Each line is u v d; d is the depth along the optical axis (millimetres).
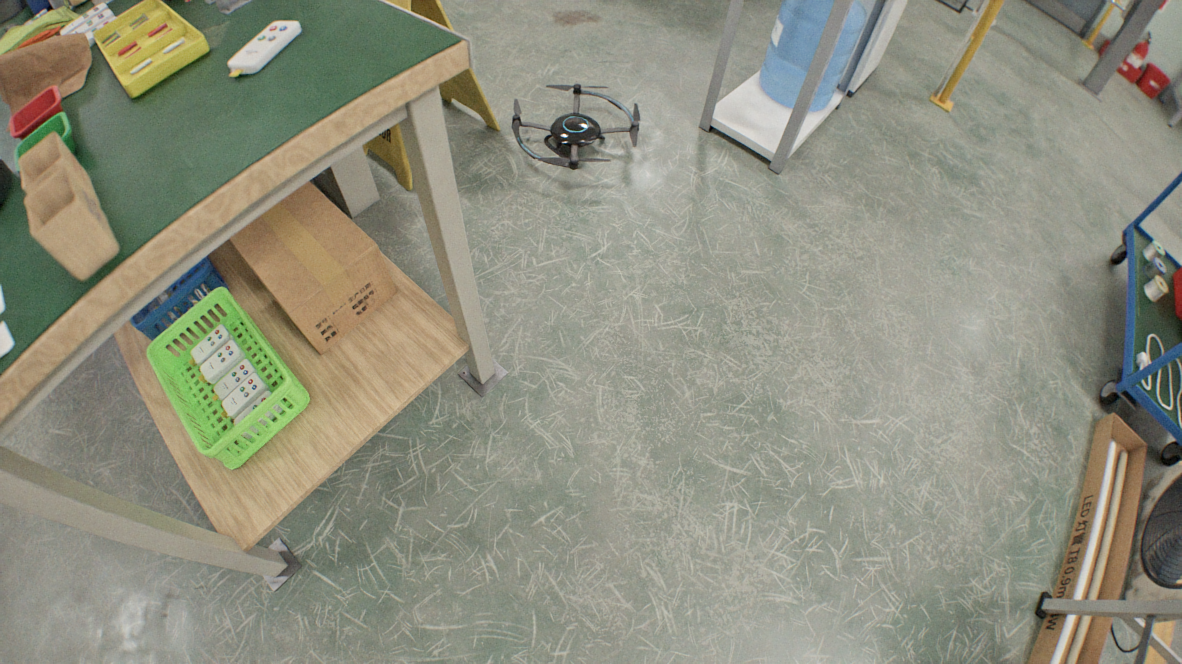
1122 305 1309
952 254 1378
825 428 1097
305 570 918
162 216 366
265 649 829
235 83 461
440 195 648
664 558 957
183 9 575
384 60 471
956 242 1405
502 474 1039
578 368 1166
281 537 948
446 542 964
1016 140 1739
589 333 1212
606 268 1308
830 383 1155
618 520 996
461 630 879
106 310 347
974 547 940
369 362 963
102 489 958
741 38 1938
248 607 868
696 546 969
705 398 1133
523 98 1663
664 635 880
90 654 761
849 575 928
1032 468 1029
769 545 967
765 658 852
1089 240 1462
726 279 1300
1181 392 956
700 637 877
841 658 842
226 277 1058
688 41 1898
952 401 1129
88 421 1041
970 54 1585
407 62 468
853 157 1577
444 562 944
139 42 526
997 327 1246
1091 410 1106
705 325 1229
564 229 1370
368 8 533
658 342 1203
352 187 1311
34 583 815
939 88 1779
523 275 1292
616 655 862
